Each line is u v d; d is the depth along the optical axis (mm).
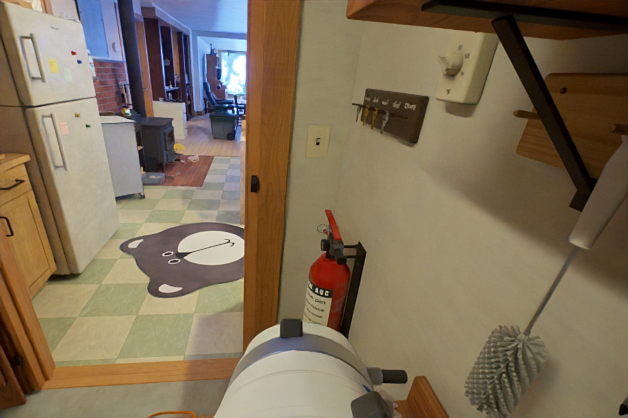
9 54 1484
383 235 725
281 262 1207
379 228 748
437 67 527
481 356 323
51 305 1833
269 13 822
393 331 667
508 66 382
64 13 3039
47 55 1685
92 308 1833
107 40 4033
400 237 644
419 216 574
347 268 855
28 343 1281
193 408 1334
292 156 1021
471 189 441
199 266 2282
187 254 2418
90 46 3551
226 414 119
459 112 470
